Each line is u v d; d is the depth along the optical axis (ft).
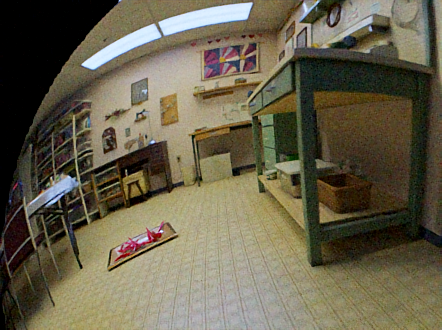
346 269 3.693
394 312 2.909
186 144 9.768
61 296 2.950
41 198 2.144
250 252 4.201
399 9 2.703
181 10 3.817
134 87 6.649
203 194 8.190
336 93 2.971
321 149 7.633
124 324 2.579
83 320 2.497
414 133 3.550
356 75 2.681
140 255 4.336
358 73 2.675
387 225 4.100
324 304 3.056
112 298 3.048
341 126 6.077
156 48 5.934
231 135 10.712
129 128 7.644
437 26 2.436
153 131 8.498
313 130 2.816
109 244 5.088
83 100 4.464
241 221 5.475
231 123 9.281
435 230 4.180
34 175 3.990
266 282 3.452
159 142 8.091
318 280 3.476
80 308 2.729
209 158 9.679
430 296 3.129
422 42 2.745
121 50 4.053
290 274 3.610
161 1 2.497
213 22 5.915
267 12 6.389
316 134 7.348
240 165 11.708
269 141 8.170
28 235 1.746
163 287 3.347
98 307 2.816
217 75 8.683
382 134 4.700
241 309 2.972
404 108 3.880
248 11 5.888
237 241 4.593
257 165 7.001
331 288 3.321
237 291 3.280
